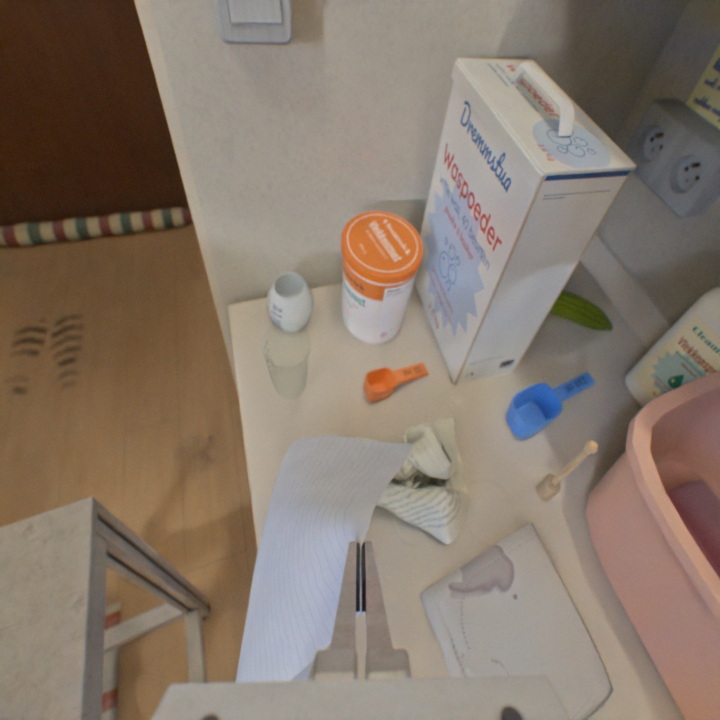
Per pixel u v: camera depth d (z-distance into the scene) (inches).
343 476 12.55
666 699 14.66
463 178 17.24
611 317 25.41
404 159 20.35
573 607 15.65
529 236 14.33
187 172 16.93
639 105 22.93
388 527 16.58
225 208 18.71
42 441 51.03
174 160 69.37
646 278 24.16
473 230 16.99
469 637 14.59
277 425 18.34
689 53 20.19
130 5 53.85
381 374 19.87
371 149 19.29
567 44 19.10
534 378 21.86
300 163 18.49
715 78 19.27
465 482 18.10
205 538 47.59
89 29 54.08
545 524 17.54
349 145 18.74
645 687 14.76
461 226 17.96
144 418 54.49
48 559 19.65
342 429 18.68
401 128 19.08
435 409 19.94
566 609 15.50
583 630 15.24
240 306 21.76
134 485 49.68
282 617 10.15
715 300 17.47
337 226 21.82
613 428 20.80
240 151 17.12
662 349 19.95
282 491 13.89
